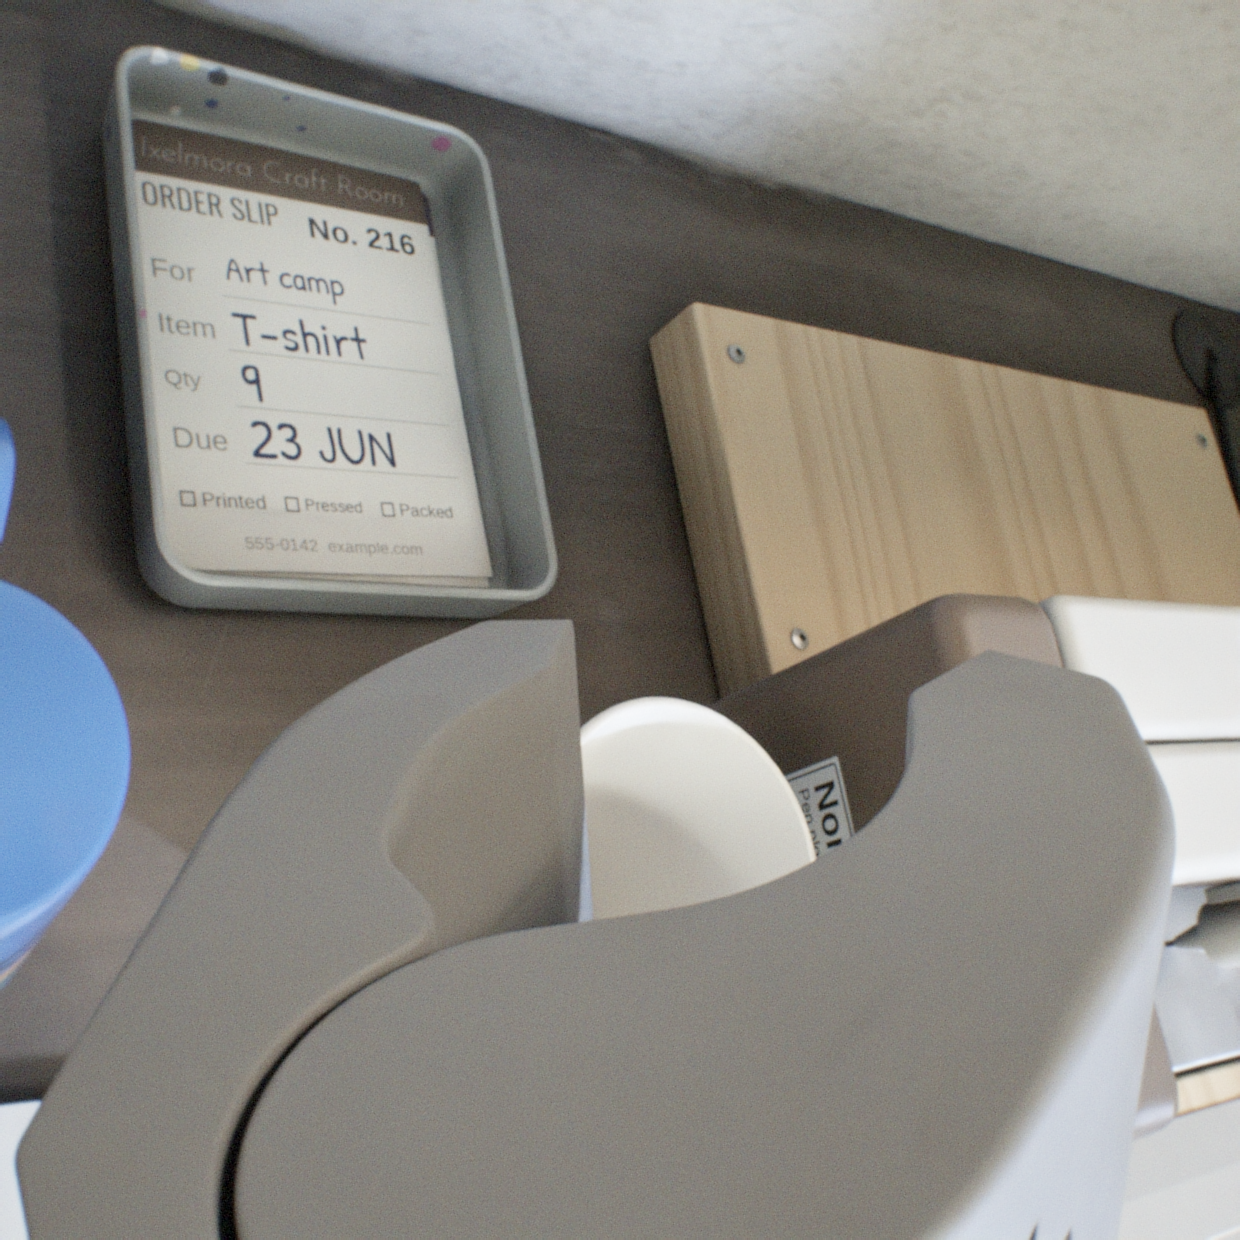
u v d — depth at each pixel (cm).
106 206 42.6
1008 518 58.4
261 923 11.5
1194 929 52.5
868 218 65.2
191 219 43.4
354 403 44.6
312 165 46.8
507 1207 8.8
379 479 44.1
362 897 11.8
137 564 39.4
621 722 34.2
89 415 40.1
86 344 40.7
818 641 49.5
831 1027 10.1
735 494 49.7
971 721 14.7
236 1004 10.6
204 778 38.4
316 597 39.7
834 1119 9.4
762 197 61.2
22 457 38.5
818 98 57.7
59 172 42.1
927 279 66.3
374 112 46.1
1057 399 63.5
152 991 10.8
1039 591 57.9
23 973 34.2
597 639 47.8
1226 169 68.5
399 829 13.1
